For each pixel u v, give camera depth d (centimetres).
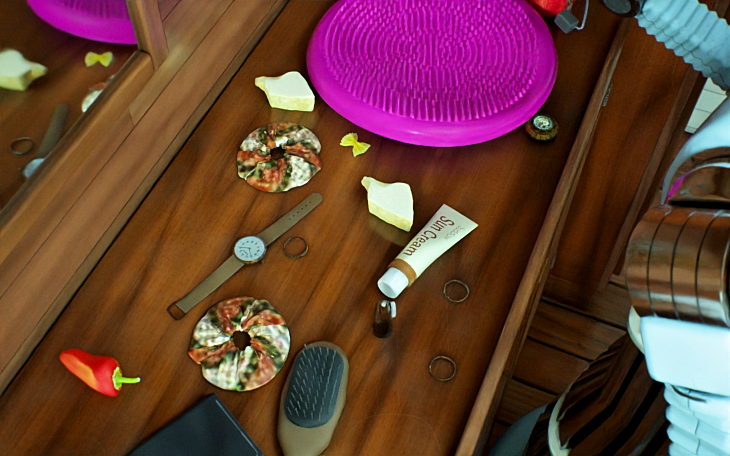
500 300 103.7
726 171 68.3
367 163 115.9
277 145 116.5
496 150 117.4
